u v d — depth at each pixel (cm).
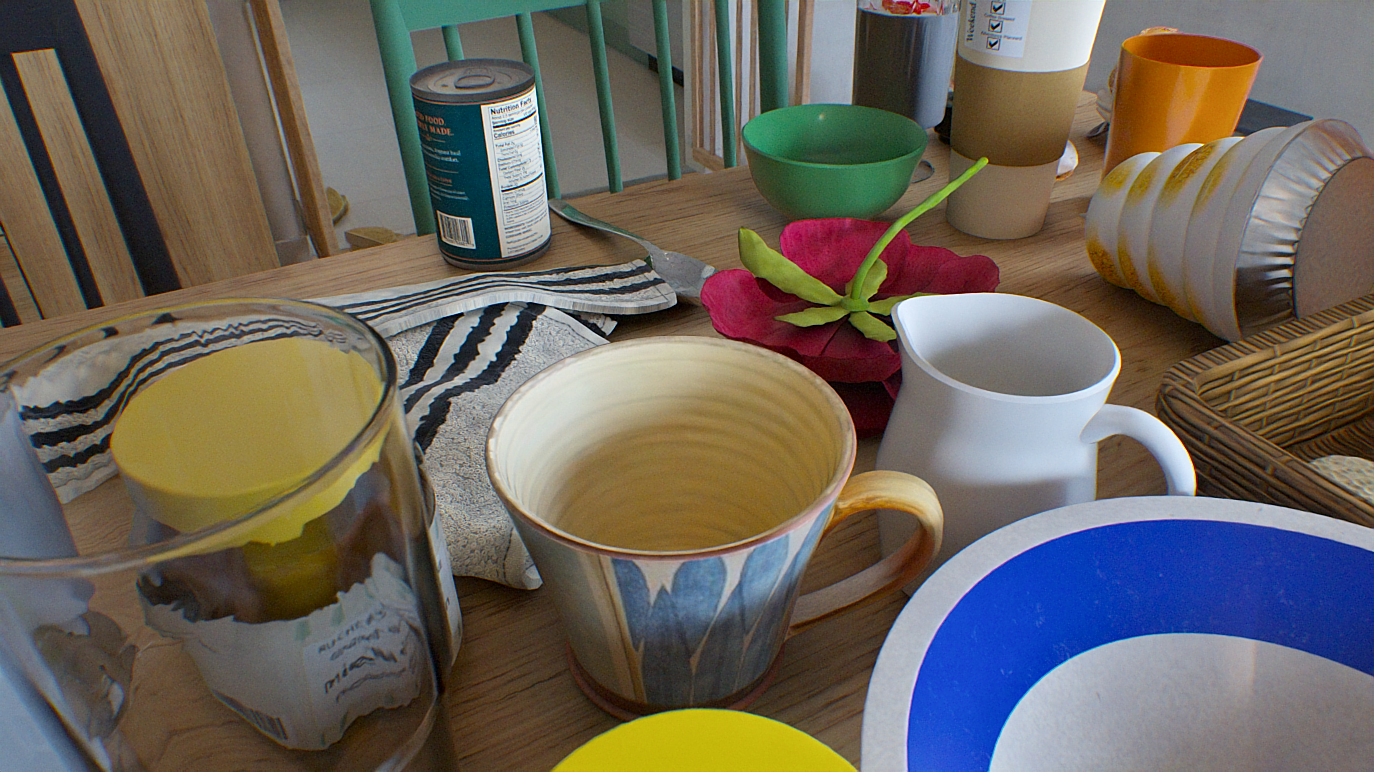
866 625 32.4
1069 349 31.3
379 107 321.5
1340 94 193.9
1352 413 39.4
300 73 357.1
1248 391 35.4
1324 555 25.5
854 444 26.2
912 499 26.7
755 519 32.0
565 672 31.0
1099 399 27.9
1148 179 46.3
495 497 34.8
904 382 30.5
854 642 31.8
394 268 55.2
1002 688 24.0
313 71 359.0
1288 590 25.7
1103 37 238.7
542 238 55.5
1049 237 57.1
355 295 48.1
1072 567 25.8
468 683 30.7
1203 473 32.9
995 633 24.4
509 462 27.3
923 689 22.0
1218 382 34.4
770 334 40.7
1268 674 25.4
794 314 40.5
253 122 204.4
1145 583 26.1
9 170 152.0
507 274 49.5
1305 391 37.2
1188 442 32.3
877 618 32.6
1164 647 25.8
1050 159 54.2
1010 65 50.9
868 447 40.5
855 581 29.7
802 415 29.4
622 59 365.2
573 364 30.2
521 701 30.0
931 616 23.5
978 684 23.5
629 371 31.2
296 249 220.8
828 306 41.9
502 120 50.2
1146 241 46.3
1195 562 26.1
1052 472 28.7
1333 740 24.5
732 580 24.0
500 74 53.0
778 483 30.7
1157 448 27.4
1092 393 27.4
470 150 50.5
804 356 37.0
